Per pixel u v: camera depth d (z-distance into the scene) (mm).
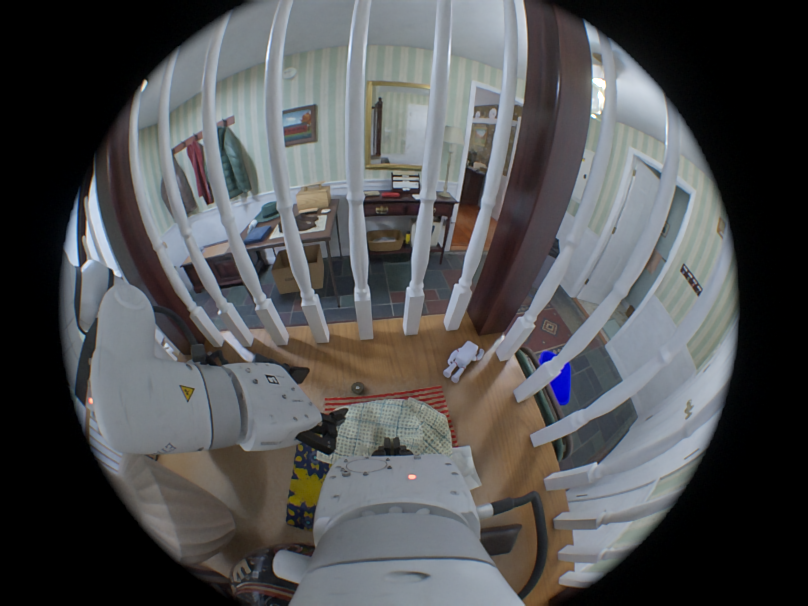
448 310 510
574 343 252
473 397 408
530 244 332
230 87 717
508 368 457
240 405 134
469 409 389
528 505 226
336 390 407
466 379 438
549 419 437
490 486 271
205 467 220
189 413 79
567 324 1837
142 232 187
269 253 2202
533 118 203
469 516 65
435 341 508
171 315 125
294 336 492
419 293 424
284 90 992
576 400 1241
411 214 1878
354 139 210
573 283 2105
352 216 292
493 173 266
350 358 463
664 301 815
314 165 1636
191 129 830
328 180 1779
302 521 202
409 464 130
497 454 317
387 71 1057
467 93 1254
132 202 130
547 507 210
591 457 860
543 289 320
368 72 1044
